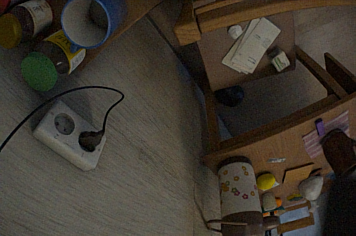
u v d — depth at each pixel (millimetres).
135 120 496
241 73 725
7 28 183
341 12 723
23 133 227
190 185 607
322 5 167
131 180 391
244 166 615
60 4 261
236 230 460
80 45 230
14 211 168
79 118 294
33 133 235
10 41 198
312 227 1757
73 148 261
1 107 204
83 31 251
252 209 493
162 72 799
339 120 481
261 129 657
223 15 211
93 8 265
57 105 263
